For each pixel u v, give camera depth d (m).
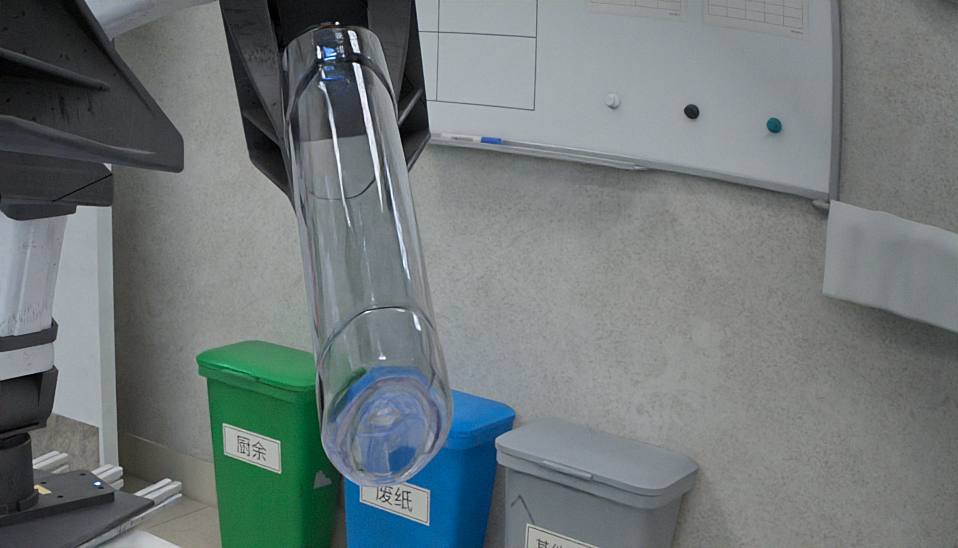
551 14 1.959
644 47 1.856
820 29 1.606
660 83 1.860
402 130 0.523
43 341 0.920
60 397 2.859
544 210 2.128
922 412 1.718
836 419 1.840
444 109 2.193
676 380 2.044
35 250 0.857
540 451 2.039
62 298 2.742
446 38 2.133
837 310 1.780
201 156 2.713
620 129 1.947
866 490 1.835
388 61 0.469
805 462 1.906
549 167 2.090
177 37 2.648
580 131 2.005
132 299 3.041
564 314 2.169
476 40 2.089
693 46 1.789
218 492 2.720
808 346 1.840
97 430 2.795
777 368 1.894
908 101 1.550
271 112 0.472
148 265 2.958
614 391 2.143
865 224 1.617
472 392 2.376
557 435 2.095
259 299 2.719
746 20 1.698
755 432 1.961
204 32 2.584
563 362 2.203
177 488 1.111
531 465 2.055
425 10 2.143
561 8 1.940
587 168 2.036
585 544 2.048
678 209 1.935
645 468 1.949
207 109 2.653
